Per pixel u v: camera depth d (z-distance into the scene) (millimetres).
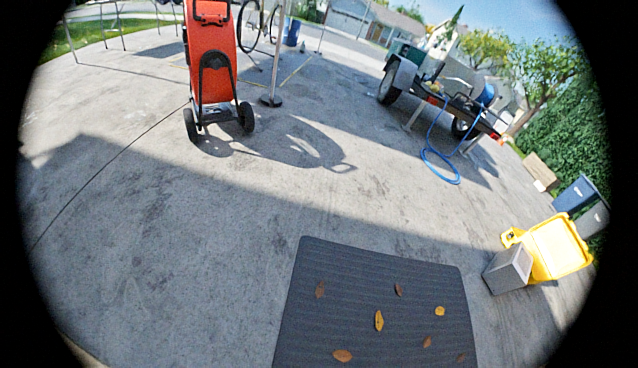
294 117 1457
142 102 1093
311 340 514
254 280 607
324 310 593
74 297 329
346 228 870
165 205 684
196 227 670
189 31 619
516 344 570
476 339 591
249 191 863
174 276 526
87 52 1541
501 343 576
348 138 1459
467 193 1451
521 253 771
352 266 740
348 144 1396
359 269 736
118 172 696
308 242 764
